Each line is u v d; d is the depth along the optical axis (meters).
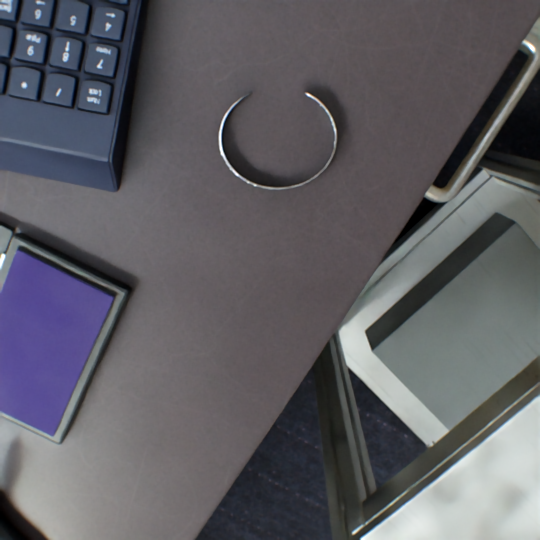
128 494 0.385
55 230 0.341
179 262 0.345
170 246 0.343
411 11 0.310
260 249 0.343
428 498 0.540
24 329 0.344
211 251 0.344
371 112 0.323
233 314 0.353
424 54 0.315
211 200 0.336
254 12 0.311
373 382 1.188
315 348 0.358
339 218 0.338
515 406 0.528
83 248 0.344
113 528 0.392
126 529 0.392
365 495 0.626
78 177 0.326
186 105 0.323
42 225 0.341
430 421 1.196
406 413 1.193
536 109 1.187
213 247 0.343
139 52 0.313
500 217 1.053
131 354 0.360
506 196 1.081
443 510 0.543
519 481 0.535
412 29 0.312
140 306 0.352
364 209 0.337
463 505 0.542
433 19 0.311
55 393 0.354
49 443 0.376
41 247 0.336
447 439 0.572
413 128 0.325
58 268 0.337
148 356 0.360
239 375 0.363
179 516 0.389
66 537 0.394
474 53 0.315
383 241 0.341
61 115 0.302
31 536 0.395
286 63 0.317
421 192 0.334
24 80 0.297
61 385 0.353
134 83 0.317
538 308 1.029
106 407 0.369
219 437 0.373
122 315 0.354
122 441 0.375
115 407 0.369
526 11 0.309
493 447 0.526
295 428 1.370
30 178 0.334
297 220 0.339
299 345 0.357
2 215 0.339
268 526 1.439
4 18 0.293
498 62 0.316
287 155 0.330
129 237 0.342
